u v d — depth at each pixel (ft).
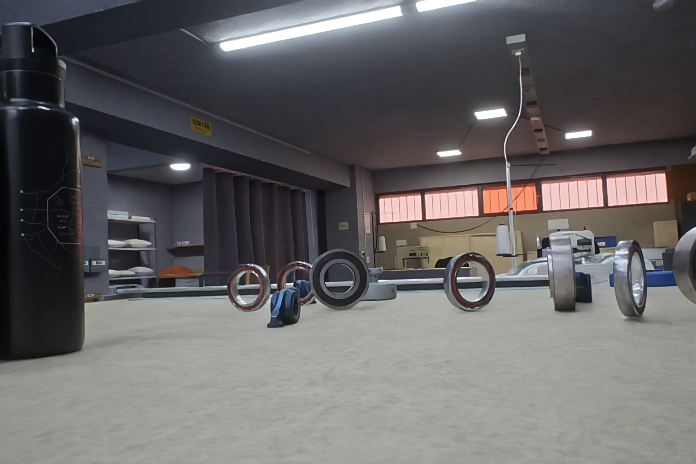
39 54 1.516
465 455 0.579
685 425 0.644
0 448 0.679
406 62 13.628
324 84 14.984
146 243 27.093
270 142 20.001
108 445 0.671
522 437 0.627
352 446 0.624
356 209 26.901
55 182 1.485
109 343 1.681
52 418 0.810
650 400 0.757
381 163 27.255
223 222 20.244
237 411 0.801
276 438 0.667
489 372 0.988
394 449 0.608
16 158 1.442
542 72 14.866
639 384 0.849
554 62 14.141
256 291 4.386
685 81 16.299
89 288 13.844
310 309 2.625
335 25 10.997
